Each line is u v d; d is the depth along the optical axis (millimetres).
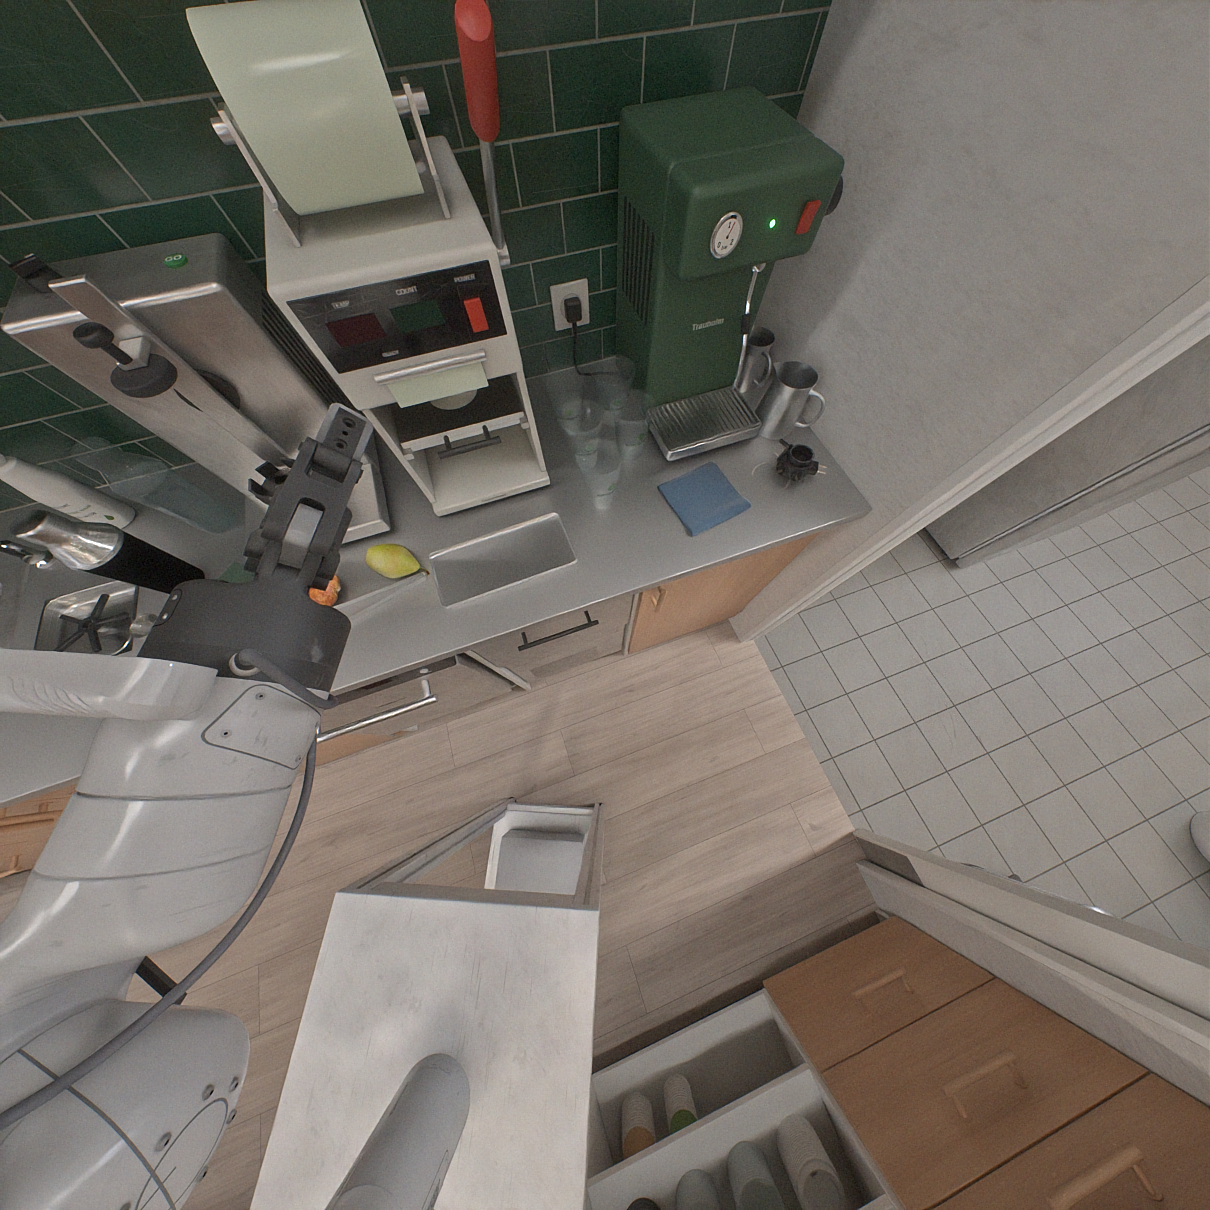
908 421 636
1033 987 771
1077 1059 657
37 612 679
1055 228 417
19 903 126
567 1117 428
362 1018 461
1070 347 436
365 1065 445
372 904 504
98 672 112
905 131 513
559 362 893
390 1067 444
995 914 846
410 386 490
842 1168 774
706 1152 783
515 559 712
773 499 764
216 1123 134
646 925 1220
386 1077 441
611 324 854
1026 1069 670
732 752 1416
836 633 1591
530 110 537
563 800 1359
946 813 1336
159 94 432
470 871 1279
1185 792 1357
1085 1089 616
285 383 571
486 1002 466
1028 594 1654
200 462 632
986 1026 760
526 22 473
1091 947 672
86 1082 119
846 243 636
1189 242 346
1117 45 348
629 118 511
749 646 1572
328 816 1343
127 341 448
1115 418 1098
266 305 544
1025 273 450
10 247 489
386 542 731
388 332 430
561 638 986
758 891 1253
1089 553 1729
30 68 396
